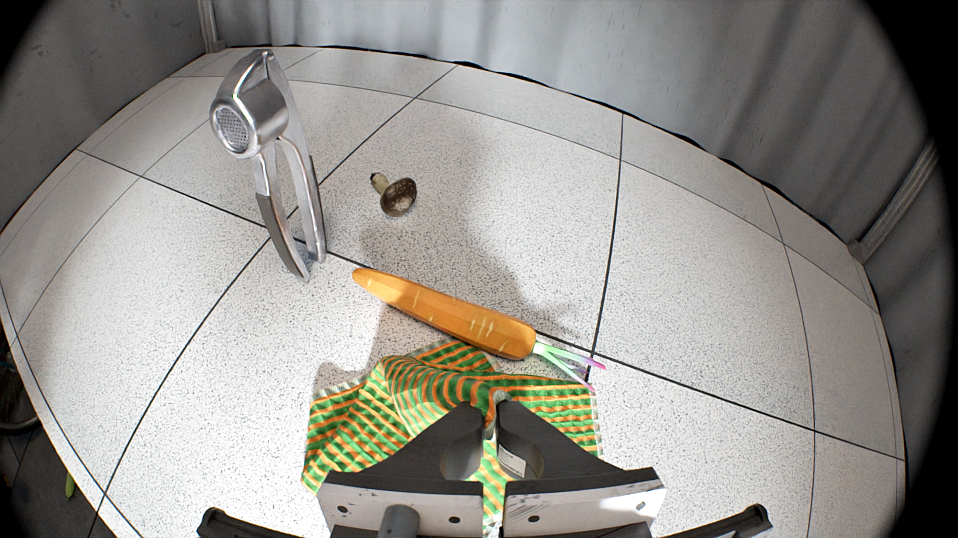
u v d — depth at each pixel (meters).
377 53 0.607
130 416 0.201
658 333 0.291
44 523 0.473
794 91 0.348
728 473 0.215
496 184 0.383
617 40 0.457
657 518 0.199
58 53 0.277
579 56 0.499
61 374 0.200
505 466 0.134
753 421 0.242
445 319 0.255
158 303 0.265
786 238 0.407
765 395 0.257
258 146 0.168
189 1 0.540
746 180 0.484
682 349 0.283
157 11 0.468
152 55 0.525
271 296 0.282
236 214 0.334
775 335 0.299
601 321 0.294
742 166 0.504
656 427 0.241
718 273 0.342
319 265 0.304
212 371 0.238
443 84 0.526
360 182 0.370
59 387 0.192
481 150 0.419
